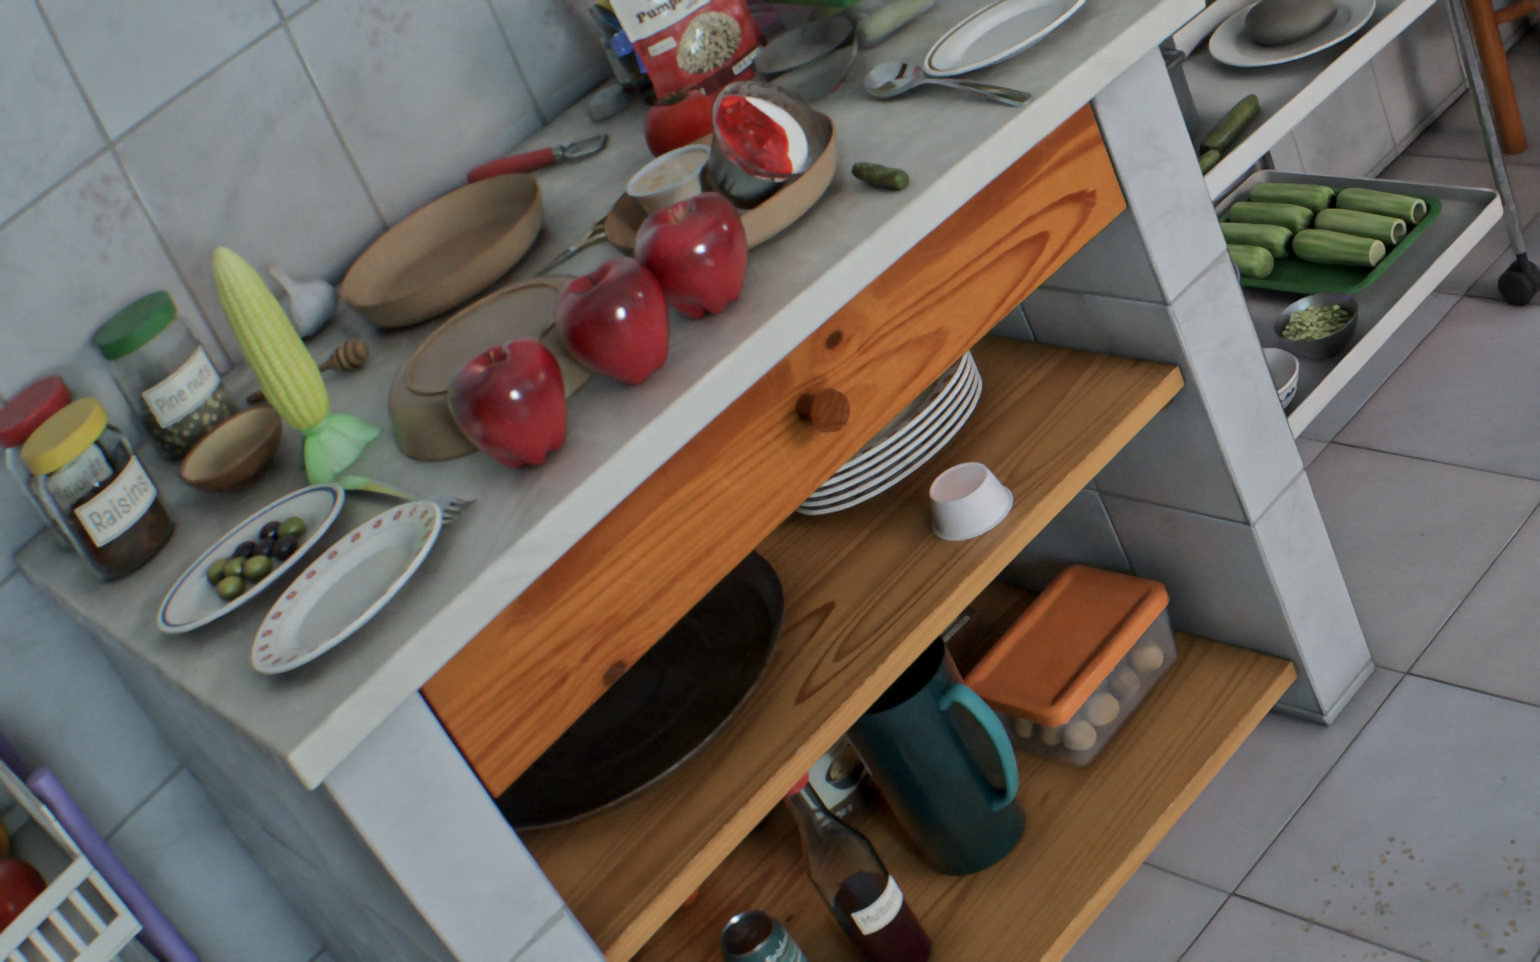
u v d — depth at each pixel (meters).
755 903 1.925
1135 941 1.899
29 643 1.458
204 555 1.290
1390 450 2.439
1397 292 2.435
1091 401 1.815
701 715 1.579
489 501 1.267
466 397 1.235
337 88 1.651
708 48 1.720
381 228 1.715
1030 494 1.720
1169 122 1.746
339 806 1.176
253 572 1.252
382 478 1.339
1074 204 1.668
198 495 1.412
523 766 1.290
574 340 1.293
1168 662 2.077
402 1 1.692
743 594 1.704
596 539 1.322
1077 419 1.797
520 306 1.418
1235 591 2.012
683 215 1.370
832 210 1.483
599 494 1.262
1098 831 1.899
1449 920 1.829
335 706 1.116
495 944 1.280
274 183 1.612
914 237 1.462
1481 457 2.383
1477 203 2.553
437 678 1.225
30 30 1.386
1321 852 1.937
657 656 1.660
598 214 1.615
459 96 1.763
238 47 1.558
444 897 1.242
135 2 1.465
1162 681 2.055
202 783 1.582
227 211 1.576
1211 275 1.823
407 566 1.199
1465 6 2.834
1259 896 1.909
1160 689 2.045
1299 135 2.836
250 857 1.666
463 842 1.252
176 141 1.523
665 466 1.364
